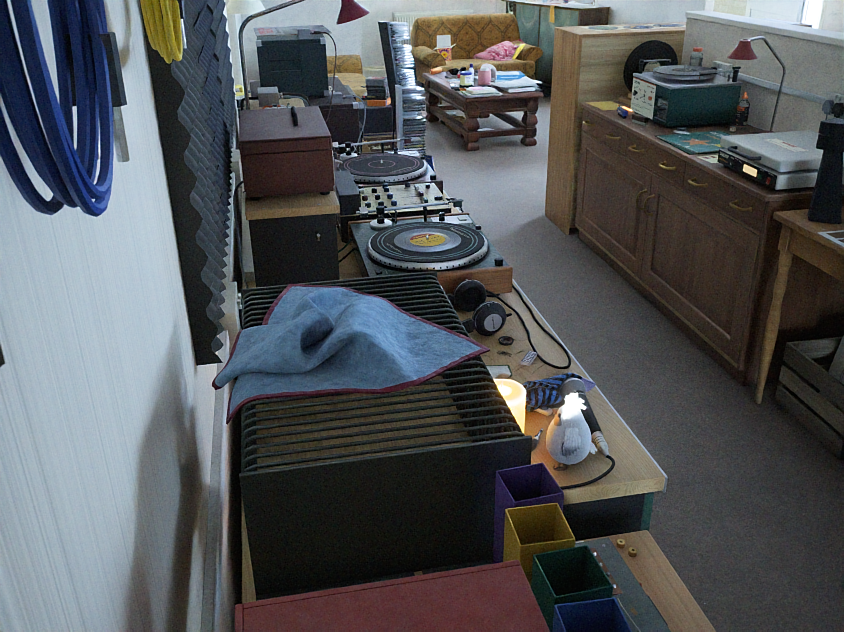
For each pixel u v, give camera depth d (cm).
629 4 800.3
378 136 584.4
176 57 72.5
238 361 76.3
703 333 337.9
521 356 171.1
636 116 388.4
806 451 278.8
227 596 114.1
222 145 171.4
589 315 379.4
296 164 176.4
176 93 89.8
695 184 324.6
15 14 24.9
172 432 77.9
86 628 41.7
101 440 49.0
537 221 502.4
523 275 424.6
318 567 66.4
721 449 280.7
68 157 28.6
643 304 389.5
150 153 82.0
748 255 300.1
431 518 66.6
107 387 52.0
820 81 335.1
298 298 90.0
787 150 292.5
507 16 887.6
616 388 319.0
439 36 862.9
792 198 284.8
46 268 41.0
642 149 375.1
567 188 469.0
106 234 56.5
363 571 67.6
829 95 325.8
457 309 192.9
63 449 40.8
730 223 309.8
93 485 46.0
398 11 978.2
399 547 67.2
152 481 64.6
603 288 407.5
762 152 290.6
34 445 36.3
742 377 317.9
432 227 214.7
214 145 147.2
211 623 84.2
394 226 216.0
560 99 466.0
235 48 580.6
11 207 36.4
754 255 296.3
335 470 62.6
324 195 181.1
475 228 218.9
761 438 286.3
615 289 406.1
